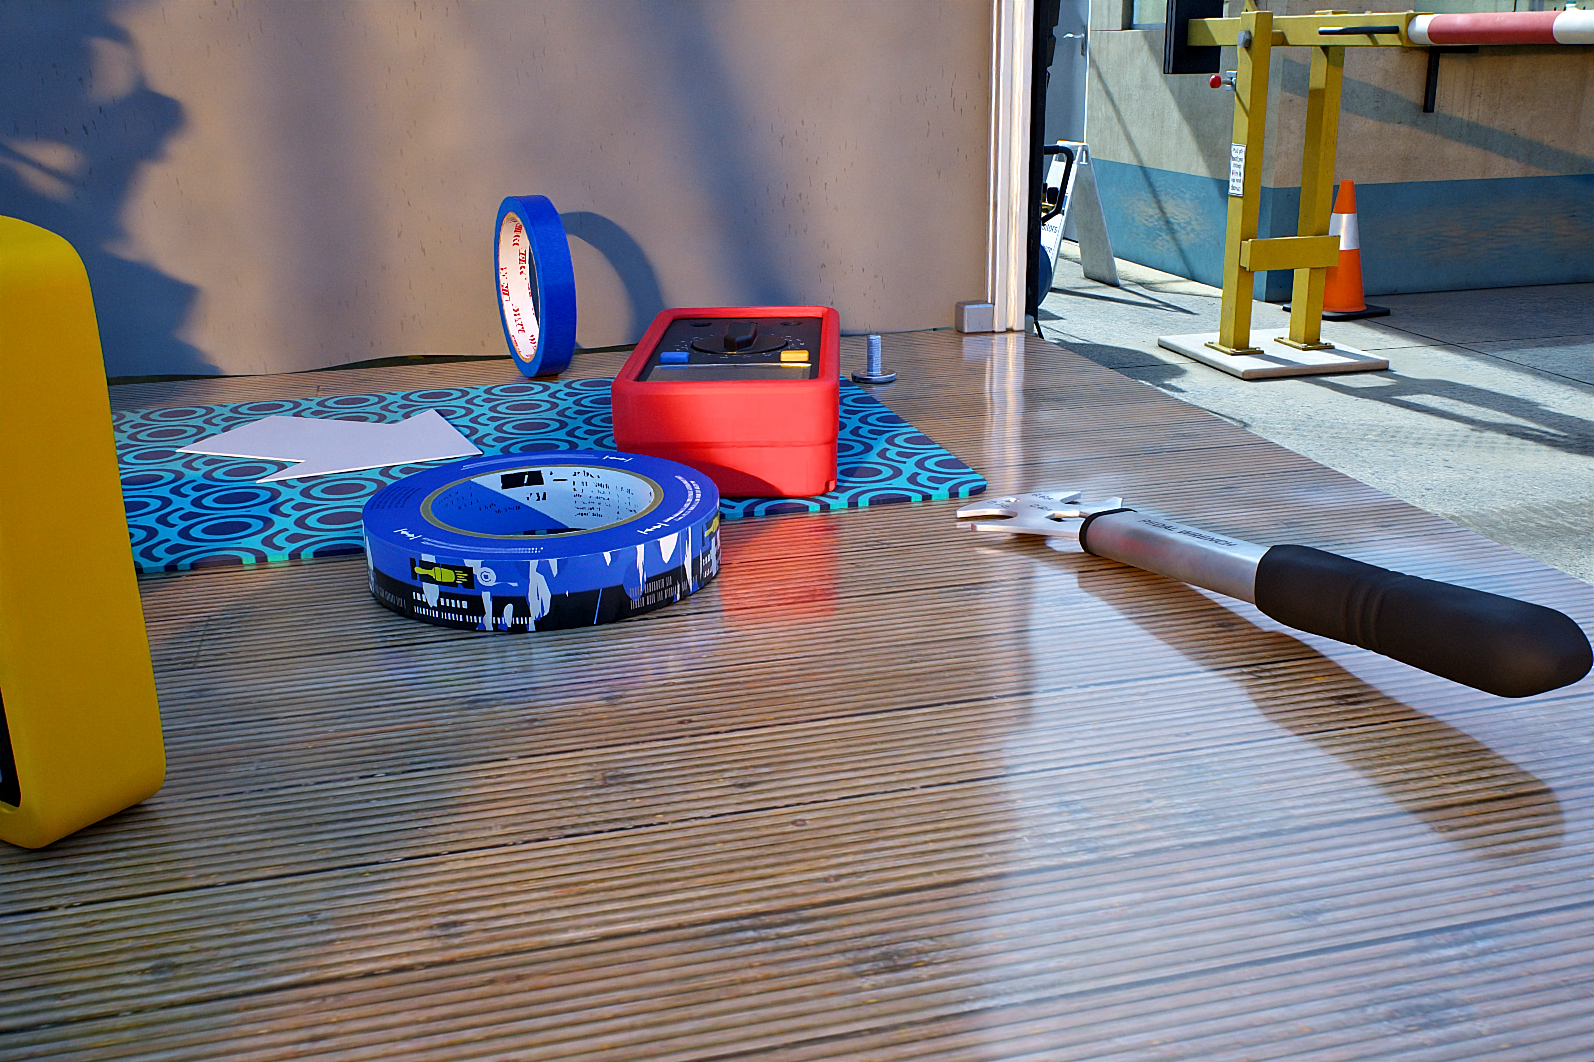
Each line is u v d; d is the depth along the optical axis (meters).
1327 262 4.960
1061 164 6.547
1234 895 0.329
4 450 0.322
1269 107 6.005
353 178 0.871
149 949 0.316
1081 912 0.323
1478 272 6.364
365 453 0.682
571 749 0.402
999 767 0.388
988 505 0.592
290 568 0.545
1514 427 4.191
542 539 0.492
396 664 0.459
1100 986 0.298
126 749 0.358
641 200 0.912
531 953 0.312
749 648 0.466
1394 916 0.320
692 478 0.552
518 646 0.471
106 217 0.842
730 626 0.484
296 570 0.543
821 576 0.527
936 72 0.918
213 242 0.845
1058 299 6.320
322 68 0.846
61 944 0.319
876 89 0.908
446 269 0.896
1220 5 5.385
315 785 0.385
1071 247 7.806
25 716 0.336
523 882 0.339
